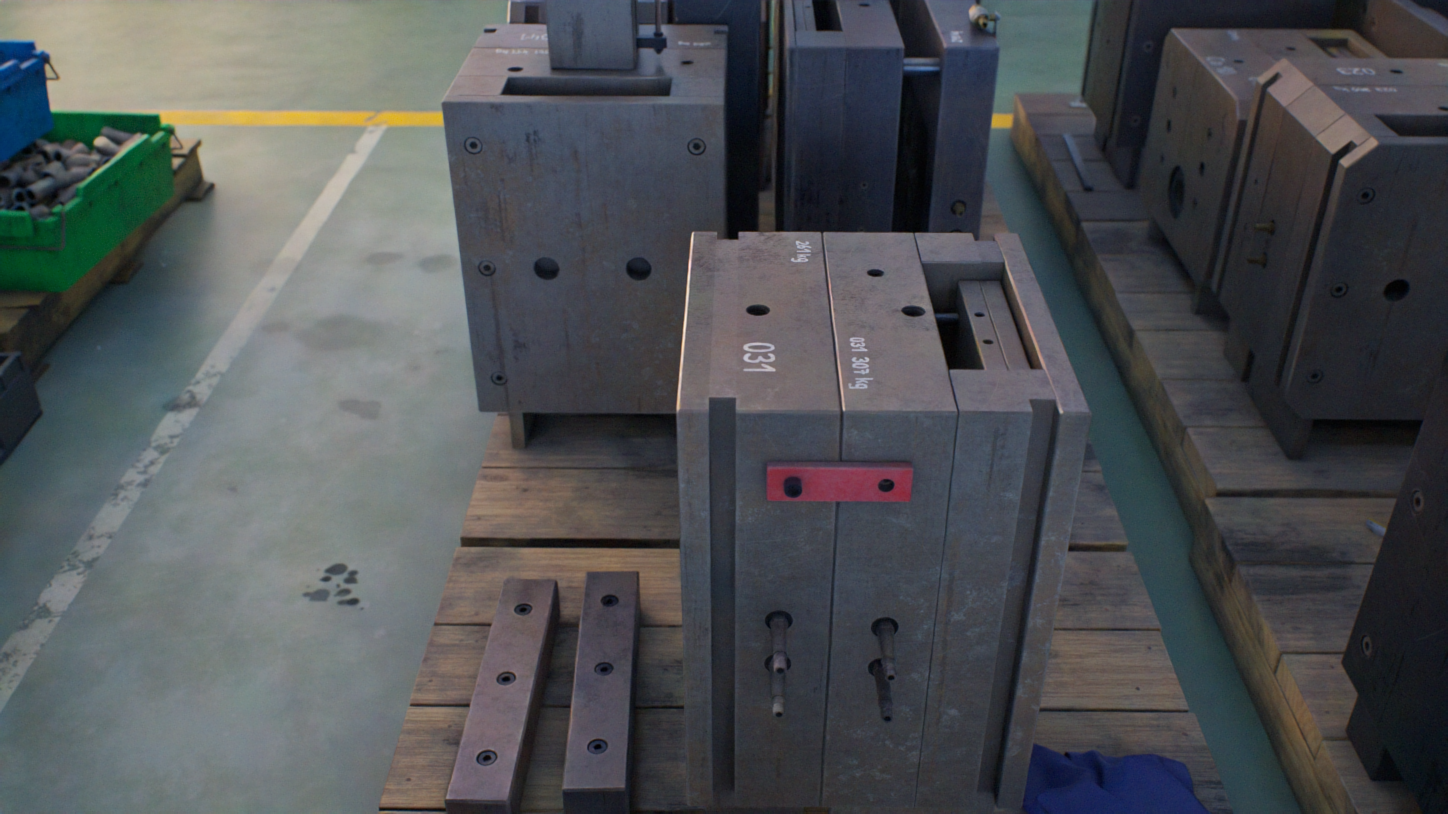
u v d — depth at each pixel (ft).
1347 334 7.071
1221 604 7.015
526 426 7.687
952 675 4.612
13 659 6.833
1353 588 6.638
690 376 4.193
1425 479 5.022
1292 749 6.095
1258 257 7.566
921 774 4.885
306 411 8.875
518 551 6.877
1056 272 10.675
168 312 10.065
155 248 11.024
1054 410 4.097
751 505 4.216
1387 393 7.270
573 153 6.622
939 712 4.710
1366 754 5.604
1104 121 10.981
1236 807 6.028
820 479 4.109
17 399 8.509
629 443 7.735
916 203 8.048
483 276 7.002
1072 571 6.748
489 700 5.647
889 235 5.095
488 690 5.698
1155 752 5.708
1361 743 5.650
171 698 6.601
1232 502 7.255
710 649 4.555
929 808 5.196
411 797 5.489
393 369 9.347
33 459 8.385
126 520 7.845
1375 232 6.745
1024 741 4.786
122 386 9.144
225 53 15.542
